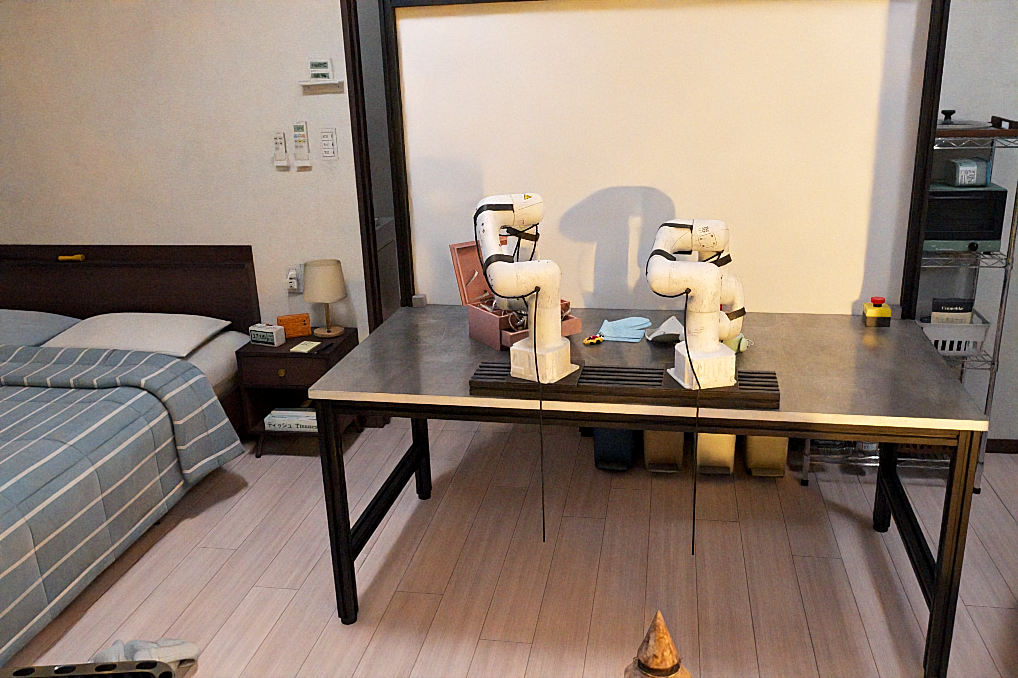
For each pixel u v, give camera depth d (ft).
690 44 8.591
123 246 12.384
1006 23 9.748
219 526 10.175
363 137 11.505
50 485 8.109
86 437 8.805
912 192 8.558
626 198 9.178
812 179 8.750
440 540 9.718
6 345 10.957
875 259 8.865
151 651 7.630
